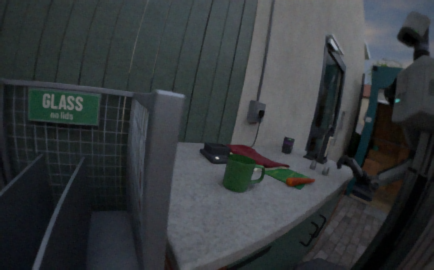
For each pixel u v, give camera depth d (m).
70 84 0.449
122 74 0.546
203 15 0.638
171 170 0.131
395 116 0.359
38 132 0.417
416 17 0.210
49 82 0.403
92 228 0.493
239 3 0.707
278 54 0.936
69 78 0.441
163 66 0.621
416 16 0.209
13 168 0.367
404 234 0.267
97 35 0.453
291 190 0.428
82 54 0.443
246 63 0.832
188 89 0.711
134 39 0.528
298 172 0.613
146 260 0.143
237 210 0.299
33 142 0.413
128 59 0.541
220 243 0.205
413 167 0.343
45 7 0.300
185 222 0.238
